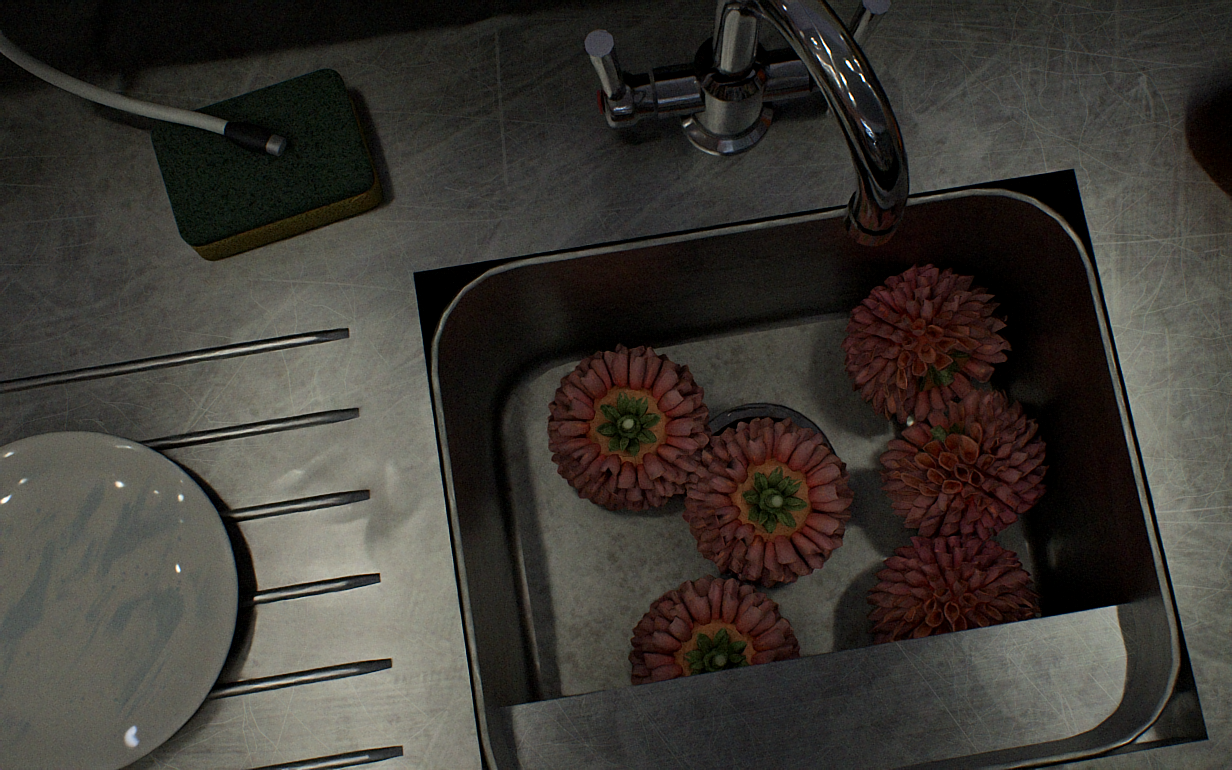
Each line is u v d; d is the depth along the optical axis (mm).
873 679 730
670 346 878
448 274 743
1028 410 837
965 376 851
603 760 722
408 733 686
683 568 851
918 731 725
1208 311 726
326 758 681
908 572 796
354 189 706
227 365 721
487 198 738
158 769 683
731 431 816
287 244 733
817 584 849
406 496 708
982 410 794
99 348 723
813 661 732
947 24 757
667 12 758
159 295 728
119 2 759
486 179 740
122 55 754
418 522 706
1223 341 723
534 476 862
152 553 693
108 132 745
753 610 785
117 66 752
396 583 700
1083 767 683
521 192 739
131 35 756
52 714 678
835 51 557
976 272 831
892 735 724
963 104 748
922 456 793
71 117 747
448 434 721
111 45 755
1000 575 797
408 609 697
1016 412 803
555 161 742
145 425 715
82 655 684
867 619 845
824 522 797
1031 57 753
